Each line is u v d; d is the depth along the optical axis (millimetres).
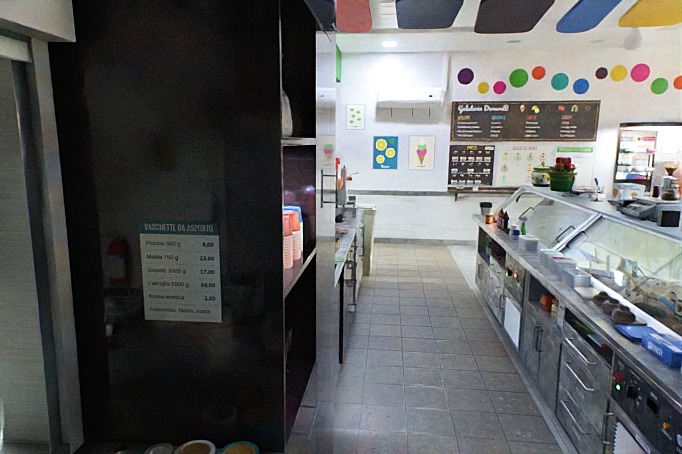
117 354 1339
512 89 8048
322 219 1977
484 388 3611
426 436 3020
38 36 1105
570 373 2859
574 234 3685
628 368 2192
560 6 5379
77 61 1209
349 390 3556
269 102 1180
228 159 1214
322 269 2017
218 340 1303
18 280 1284
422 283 6246
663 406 1923
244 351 1301
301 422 1603
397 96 8023
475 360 4071
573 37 7004
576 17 4490
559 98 8002
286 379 1743
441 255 7796
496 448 2916
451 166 8335
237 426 1341
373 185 8546
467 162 8297
